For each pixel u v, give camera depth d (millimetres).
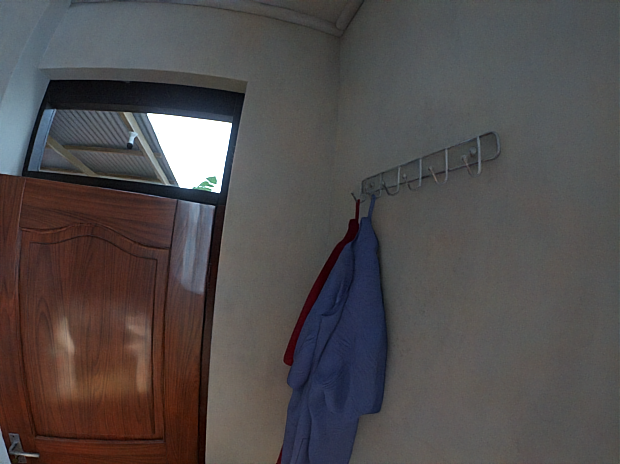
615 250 107
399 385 363
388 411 367
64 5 582
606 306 108
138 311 708
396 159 482
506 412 173
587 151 133
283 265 771
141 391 697
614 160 108
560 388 128
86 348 626
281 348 764
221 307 729
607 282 111
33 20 497
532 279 188
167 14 699
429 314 340
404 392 346
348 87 748
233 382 728
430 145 380
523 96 199
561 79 148
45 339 566
